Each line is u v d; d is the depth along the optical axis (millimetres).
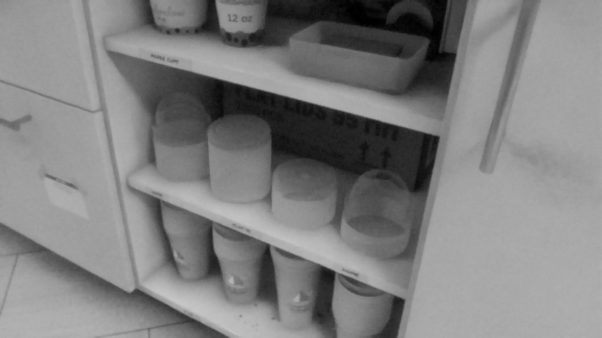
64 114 789
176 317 1034
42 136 854
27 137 882
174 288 945
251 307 911
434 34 686
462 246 522
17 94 835
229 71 616
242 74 608
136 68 784
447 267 544
